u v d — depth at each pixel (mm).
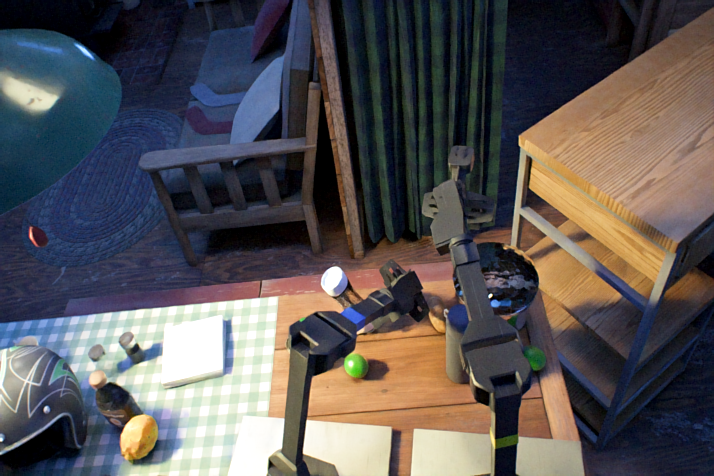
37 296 2815
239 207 2582
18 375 1266
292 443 1097
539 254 1993
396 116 2212
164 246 2929
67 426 1338
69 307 2129
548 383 1384
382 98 2120
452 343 1309
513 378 906
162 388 1502
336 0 2163
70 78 694
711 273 2438
